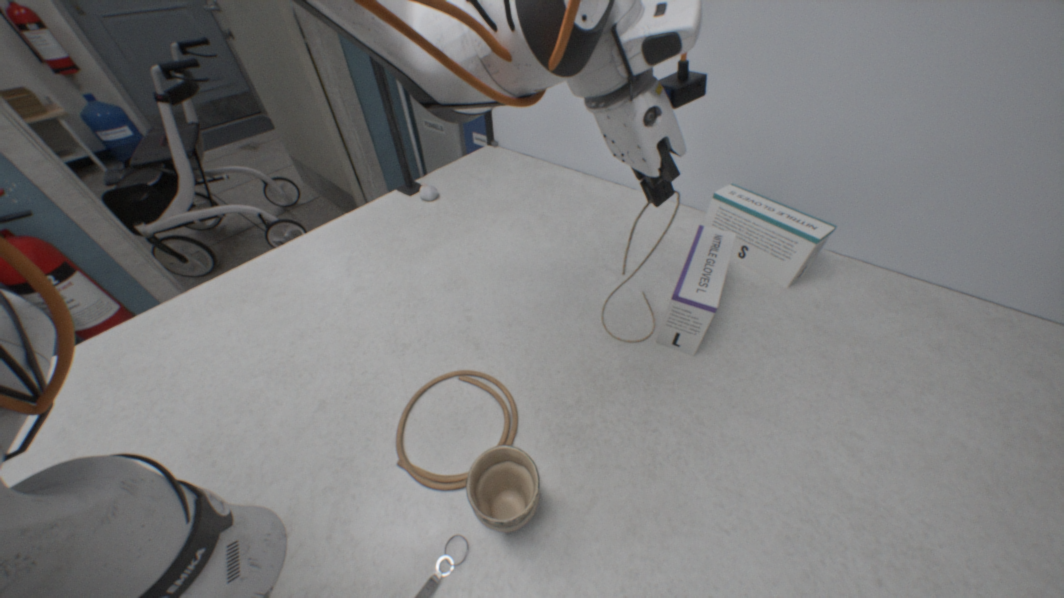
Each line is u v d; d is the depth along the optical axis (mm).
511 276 790
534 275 790
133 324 724
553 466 505
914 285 732
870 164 693
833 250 812
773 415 548
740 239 773
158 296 1406
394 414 568
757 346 638
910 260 736
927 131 623
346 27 264
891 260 756
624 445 523
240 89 3596
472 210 987
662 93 364
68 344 214
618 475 494
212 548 354
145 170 1837
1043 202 587
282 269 832
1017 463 489
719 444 519
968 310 681
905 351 621
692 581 411
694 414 553
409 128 1931
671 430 536
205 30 3241
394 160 1985
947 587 401
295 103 1894
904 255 738
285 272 824
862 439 518
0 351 215
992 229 639
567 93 1006
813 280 752
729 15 701
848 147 699
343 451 529
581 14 247
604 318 696
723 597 401
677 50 314
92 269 1245
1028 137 561
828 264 785
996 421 530
